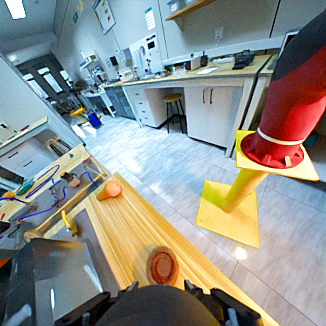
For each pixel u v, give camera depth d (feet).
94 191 1.575
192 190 3.806
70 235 1.183
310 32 0.451
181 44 4.500
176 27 4.165
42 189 1.843
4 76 4.582
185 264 0.808
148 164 5.254
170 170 4.662
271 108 0.902
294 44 0.528
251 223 2.704
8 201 1.883
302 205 2.634
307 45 0.473
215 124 4.002
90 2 5.780
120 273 0.866
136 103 6.588
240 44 3.224
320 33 0.420
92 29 7.265
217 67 3.190
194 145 5.315
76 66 13.790
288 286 1.849
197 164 4.503
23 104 5.403
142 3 4.271
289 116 0.821
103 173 1.696
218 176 3.897
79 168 1.937
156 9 4.130
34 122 5.993
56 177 1.979
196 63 3.705
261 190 3.192
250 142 1.350
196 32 3.873
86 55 10.259
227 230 2.755
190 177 4.178
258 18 2.687
